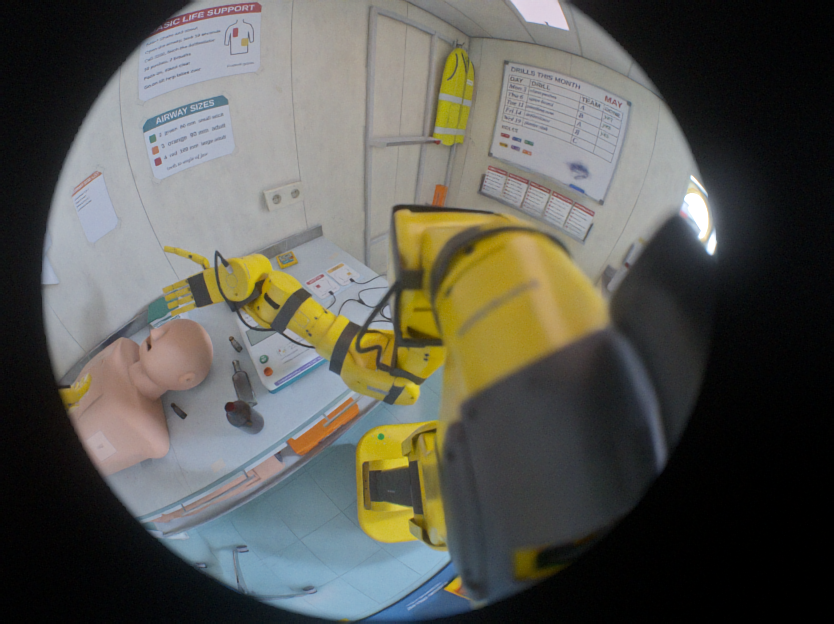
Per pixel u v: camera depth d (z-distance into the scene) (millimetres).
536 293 86
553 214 1200
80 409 163
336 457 1034
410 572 537
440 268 132
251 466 472
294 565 521
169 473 298
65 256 253
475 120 1293
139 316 584
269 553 548
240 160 657
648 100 347
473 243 126
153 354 363
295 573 478
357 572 536
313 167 884
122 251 464
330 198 1037
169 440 357
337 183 1017
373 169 1121
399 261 182
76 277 317
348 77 725
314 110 733
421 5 590
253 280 379
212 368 556
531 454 52
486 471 64
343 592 416
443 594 378
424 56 863
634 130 553
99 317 439
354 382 400
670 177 476
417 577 508
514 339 82
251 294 390
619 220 888
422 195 1554
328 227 1125
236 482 619
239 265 360
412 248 189
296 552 590
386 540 509
